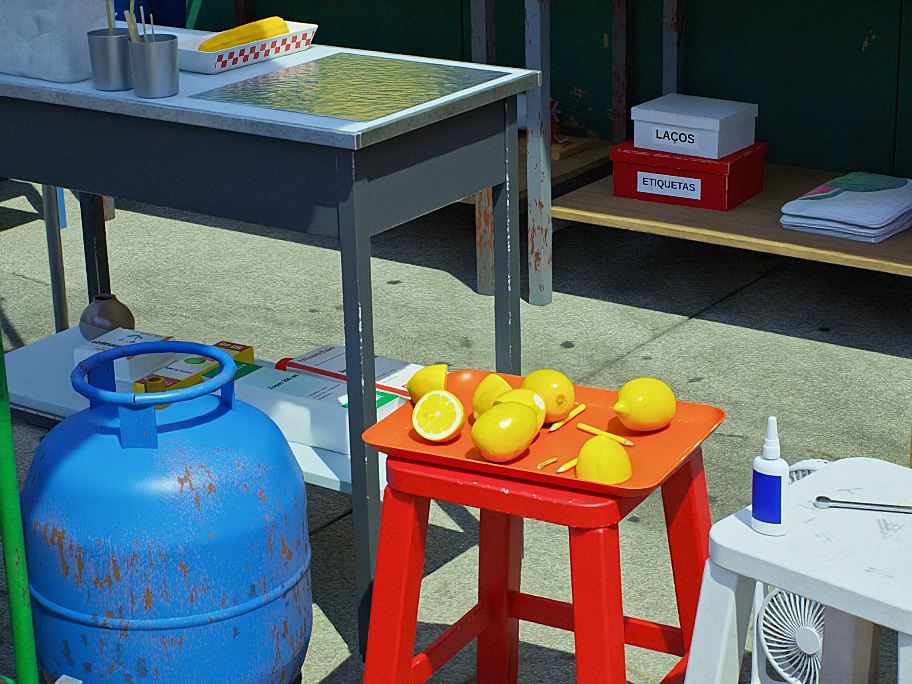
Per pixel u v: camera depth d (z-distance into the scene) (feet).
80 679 8.186
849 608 6.449
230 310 13.842
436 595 9.718
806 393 12.102
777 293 13.890
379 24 16.498
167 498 7.911
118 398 7.975
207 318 13.694
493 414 7.347
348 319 8.550
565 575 9.885
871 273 14.255
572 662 9.061
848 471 7.292
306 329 13.429
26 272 14.780
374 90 8.863
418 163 8.681
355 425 8.705
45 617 8.234
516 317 9.525
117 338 10.458
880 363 12.551
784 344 12.920
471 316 13.595
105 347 10.332
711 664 6.923
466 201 14.017
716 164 13.360
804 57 14.391
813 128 14.513
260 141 8.561
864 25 14.056
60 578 8.072
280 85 9.009
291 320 13.611
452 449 7.553
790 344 12.917
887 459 11.132
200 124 8.602
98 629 8.055
